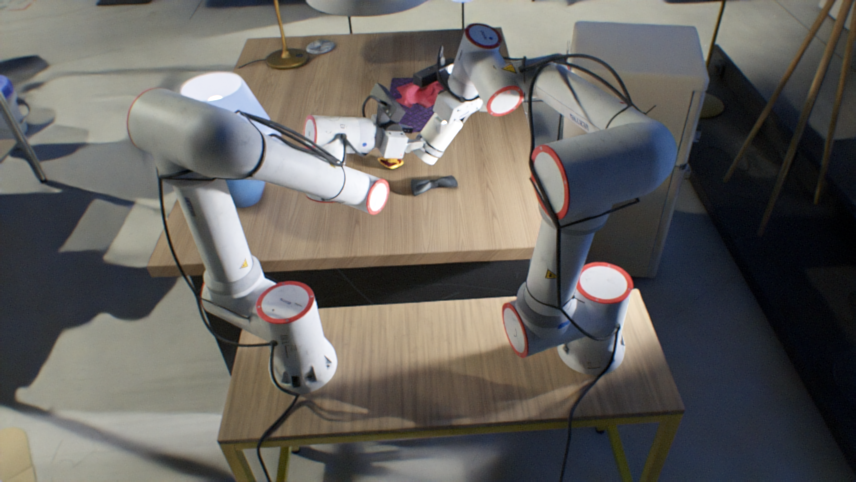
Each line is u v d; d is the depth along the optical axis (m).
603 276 1.319
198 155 1.017
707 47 3.935
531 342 1.248
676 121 1.993
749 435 1.948
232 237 1.236
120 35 4.329
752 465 1.875
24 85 3.820
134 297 2.465
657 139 0.957
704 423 1.983
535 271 1.144
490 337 1.480
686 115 1.974
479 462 1.907
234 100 1.472
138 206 2.897
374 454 1.937
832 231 2.543
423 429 1.314
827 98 3.435
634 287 2.428
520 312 1.239
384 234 1.592
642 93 1.954
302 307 1.279
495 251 1.545
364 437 1.324
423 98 2.083
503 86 1.244
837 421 1.910
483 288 1.714
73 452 1.971
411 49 2.379
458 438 1.969
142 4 4.741
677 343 2.221
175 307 2.419
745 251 2.471
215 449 1.965
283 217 1.654
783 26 4.131
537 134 3.251
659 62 1.969
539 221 1.612
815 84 2.190
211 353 2.248
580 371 1.397
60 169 3.139
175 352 2.256
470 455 1.925
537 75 1.150
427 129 1.513
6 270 2.601
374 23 4.356
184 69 3.918
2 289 2.519
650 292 2.406
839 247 2.473
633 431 1.970
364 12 1.257
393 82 2.183
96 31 4.392
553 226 1.011
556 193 0.949
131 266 2.598
